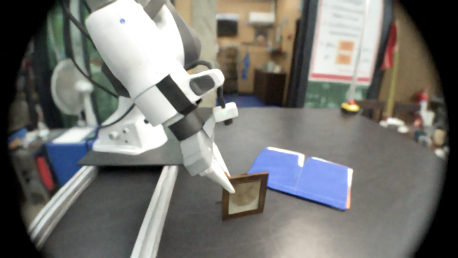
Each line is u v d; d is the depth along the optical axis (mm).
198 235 341
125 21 214
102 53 229
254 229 357
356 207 411
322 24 1896
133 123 523
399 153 670
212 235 342
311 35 1924
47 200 1372
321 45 1986
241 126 885
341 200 421
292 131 845
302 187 466
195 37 337
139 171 521
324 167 555
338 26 1912
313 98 3459
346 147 708
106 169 522
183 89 248
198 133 275
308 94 3640
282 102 4922
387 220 369
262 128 869
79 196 412
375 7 1835
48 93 2155
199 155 250
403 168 568
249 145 698
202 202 421
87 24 219
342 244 323
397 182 497
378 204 417
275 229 358
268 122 951
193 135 278
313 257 302
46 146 1264
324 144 727
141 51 225
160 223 333
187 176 509
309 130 865
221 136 768
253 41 5670
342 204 410
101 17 207
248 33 5567
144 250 279
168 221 367
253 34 5588
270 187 466
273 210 404
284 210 405
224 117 282
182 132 280
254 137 769
